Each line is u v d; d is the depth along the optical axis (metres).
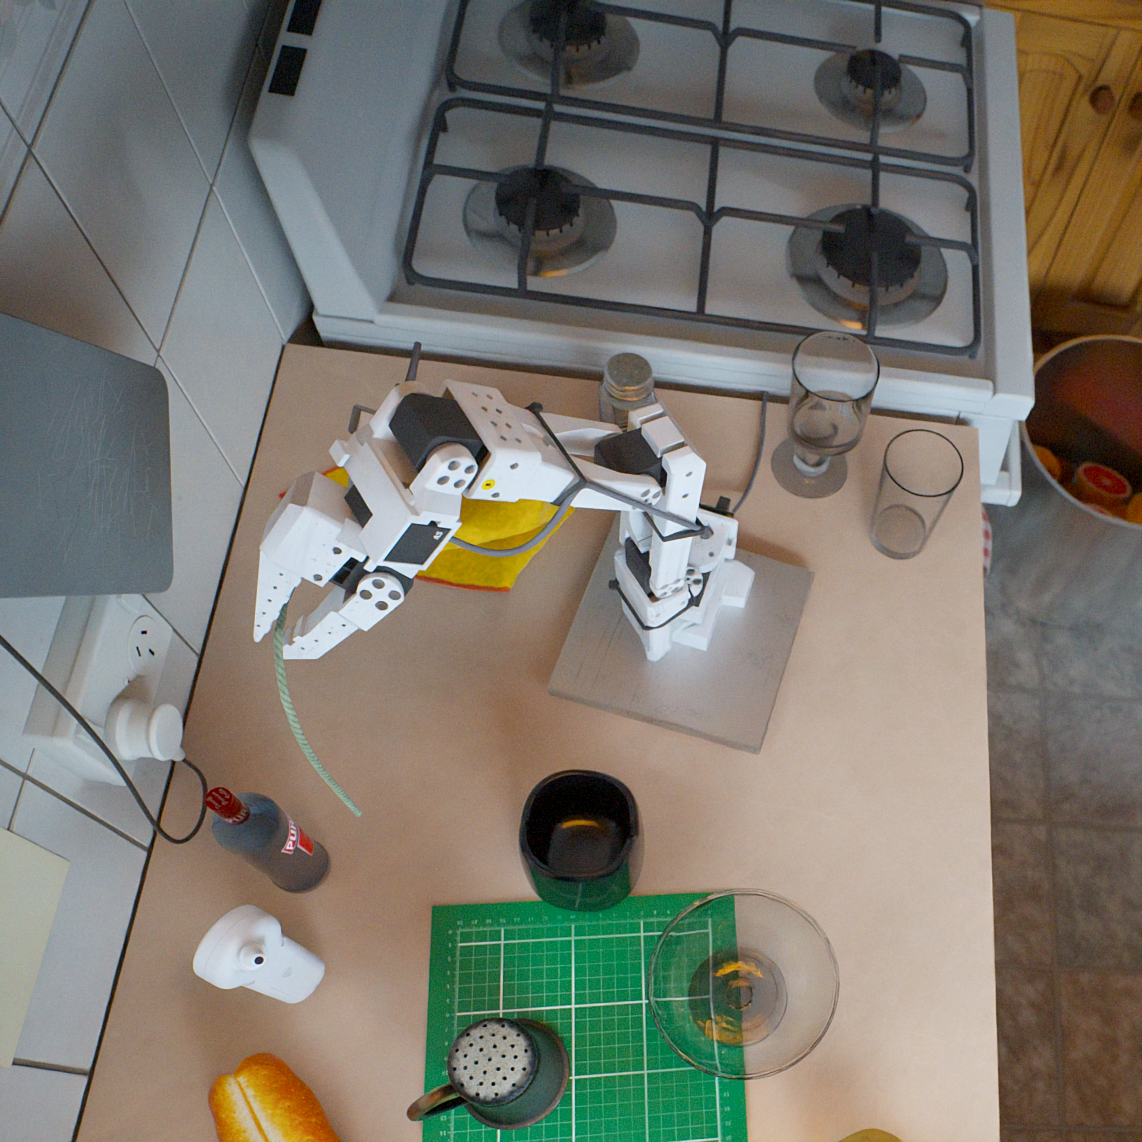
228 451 0.822
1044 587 1.859
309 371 0.905
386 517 0.509
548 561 0.878
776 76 1.091
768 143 1.056
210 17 0.746
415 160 0.965
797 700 0.870
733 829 0.823
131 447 0.584
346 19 0.831
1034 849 1.816
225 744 0.784
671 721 0.832
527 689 0.836
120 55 0.643
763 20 1.117
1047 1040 1.705
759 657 0.863
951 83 1.128
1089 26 1.529
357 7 0.849
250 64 0.814
